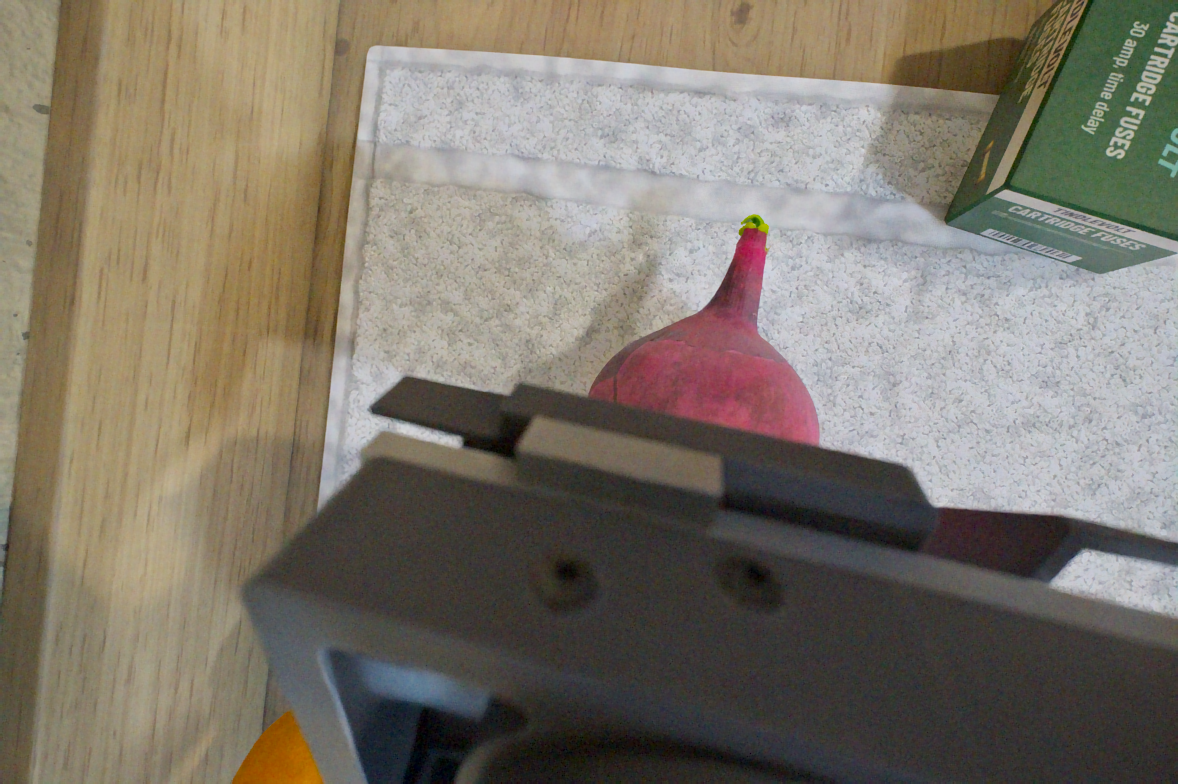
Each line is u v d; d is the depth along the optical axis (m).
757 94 0.190
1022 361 0.174
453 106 0.211
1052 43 0.152
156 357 0.162
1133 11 0.139
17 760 0.142
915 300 0.180
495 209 0.208
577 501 0.054
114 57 0.140
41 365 0.141
